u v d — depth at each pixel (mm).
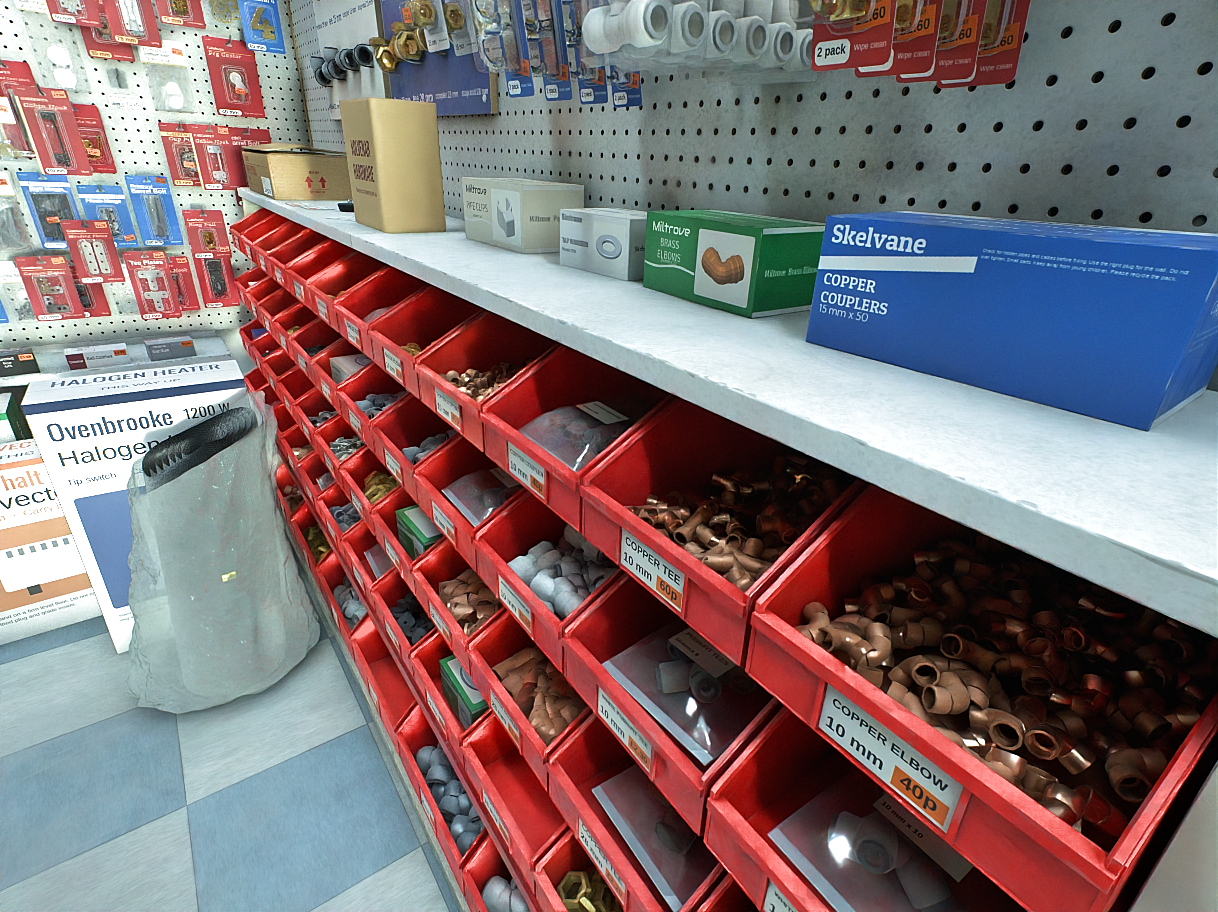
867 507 359
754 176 615
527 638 708
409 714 1111
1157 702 304
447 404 642
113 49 1574
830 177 550
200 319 1887
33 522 1407
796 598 350
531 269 699
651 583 408
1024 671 318
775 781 424
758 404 346
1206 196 368
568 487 472
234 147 1763
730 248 520
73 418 1235
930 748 261
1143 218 392
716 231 529
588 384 628
